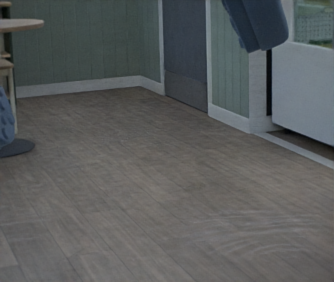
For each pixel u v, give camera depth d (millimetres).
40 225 3108
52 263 2709
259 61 4524
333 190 3444
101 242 2901
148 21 6084
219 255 2738
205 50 5086
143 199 3407
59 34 6099
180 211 3230
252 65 4512
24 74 6062
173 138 4541
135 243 2881
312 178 3641
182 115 5194
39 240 2939
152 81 6154
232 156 4091
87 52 6220
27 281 2559
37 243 2908
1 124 177
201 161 4011
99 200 3412
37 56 6070
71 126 4960
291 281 2494
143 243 2878
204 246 2829
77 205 3351
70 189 3590
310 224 3019
